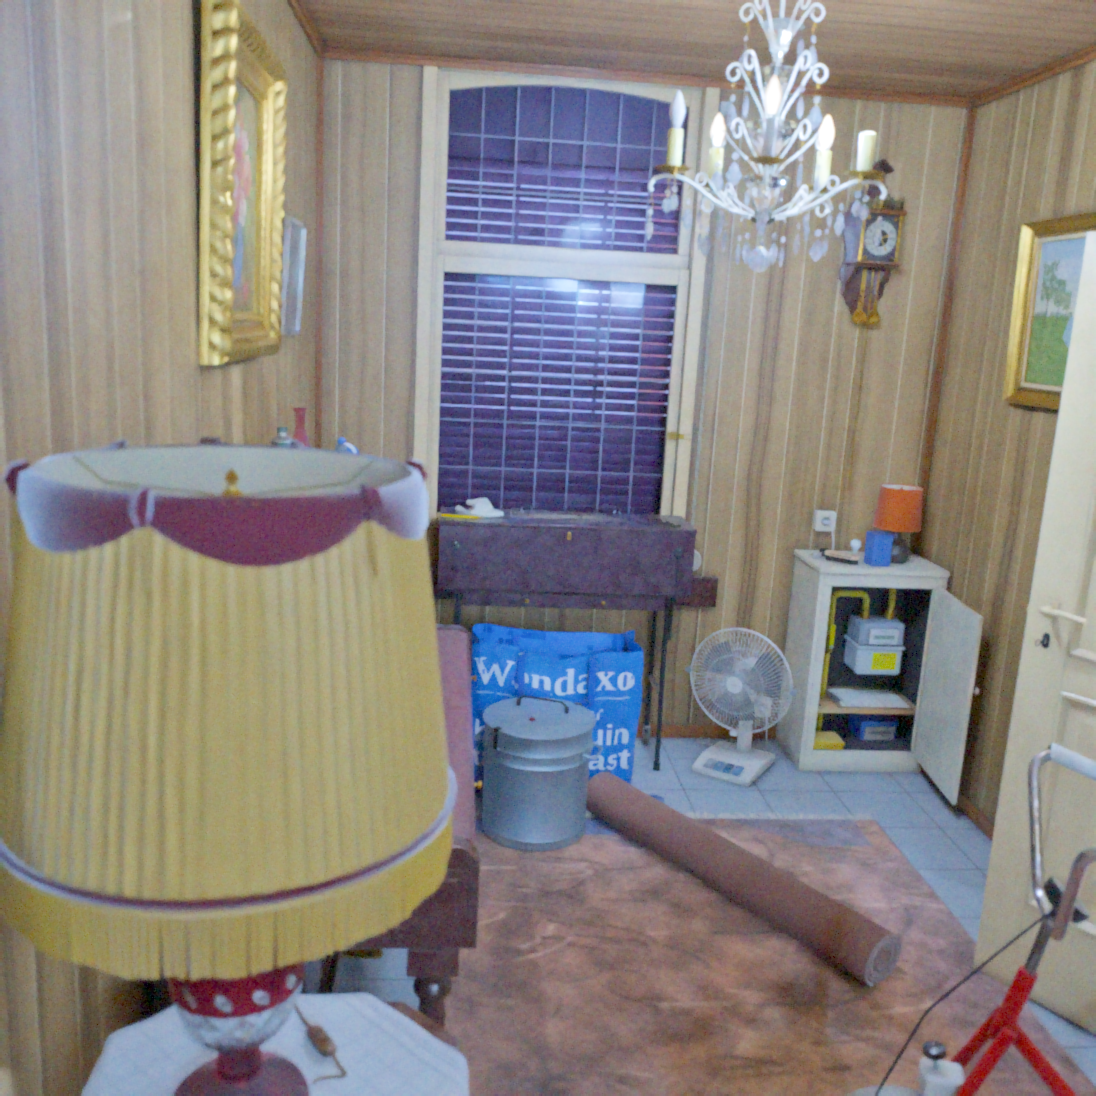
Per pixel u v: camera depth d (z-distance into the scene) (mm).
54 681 1039
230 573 1005
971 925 3280
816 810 4018
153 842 1020
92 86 1582
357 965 2910
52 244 1448
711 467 4410
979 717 3978
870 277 4274
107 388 1696
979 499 4034
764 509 4469
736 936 3138
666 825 3533
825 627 4247
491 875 3406
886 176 4211
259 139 2739
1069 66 3499
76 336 1551
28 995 1453
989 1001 2893
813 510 4489
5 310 1306
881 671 4413
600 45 3674
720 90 4086
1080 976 2792
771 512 4475
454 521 3996
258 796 1032
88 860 1028
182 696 1006
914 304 4333
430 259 4119
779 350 4327
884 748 4433
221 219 2230
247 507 997
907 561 4384
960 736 3910
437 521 4377
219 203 2223
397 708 1128
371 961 2932
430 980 2054
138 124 1810
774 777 4297
